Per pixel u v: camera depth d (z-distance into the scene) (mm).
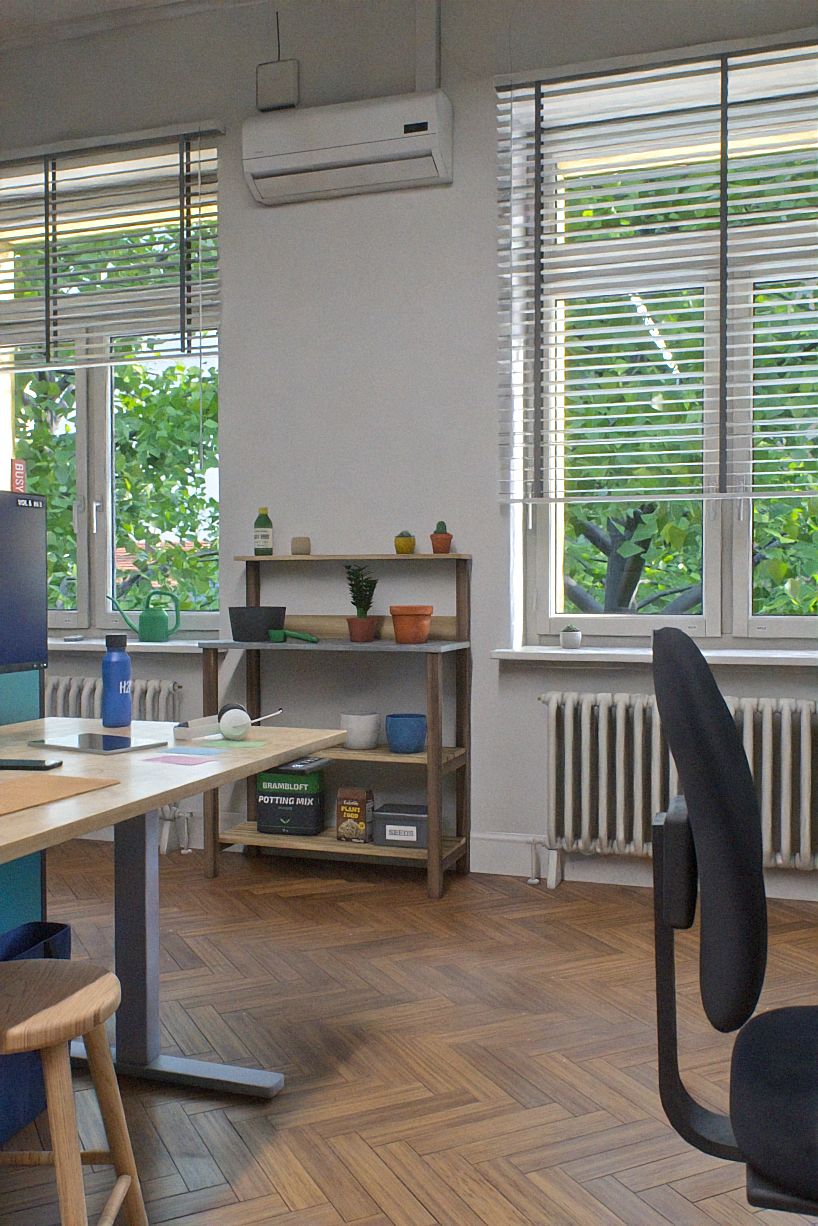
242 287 4420
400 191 4198
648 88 3870
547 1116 2248
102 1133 2182
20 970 1662
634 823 3824
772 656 3672
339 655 4319
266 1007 2828
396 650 3803
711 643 4099
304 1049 2574
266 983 2998
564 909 3672
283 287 4362
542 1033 2662
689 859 1327
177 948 3286
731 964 1185
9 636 2222
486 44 4079
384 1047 2583
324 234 4302
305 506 4352
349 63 4253
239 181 4414
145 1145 2135
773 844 3814
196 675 4523
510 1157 2088
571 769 3892
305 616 4322
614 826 3988
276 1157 2089
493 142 4078
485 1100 2318
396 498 4229
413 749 3950
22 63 4732
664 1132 2182
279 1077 2355
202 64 4456
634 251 3880
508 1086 2382
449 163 4075
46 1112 2268
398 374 4216
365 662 4284
